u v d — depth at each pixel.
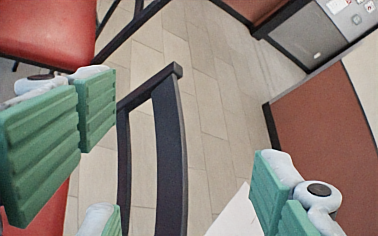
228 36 3.311
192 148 2.034
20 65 1.395
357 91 2.201
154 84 0.466
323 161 2.309
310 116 2.538
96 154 1.506
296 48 4.343
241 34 3.617
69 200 1.278
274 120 2.861
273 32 4.017
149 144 1.792
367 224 1.811
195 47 2.690
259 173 0.100
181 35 2.626
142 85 0.490
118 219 0.109
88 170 1.428
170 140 0.410
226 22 3.479
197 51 2.679
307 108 2.586
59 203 0.540
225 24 3.427
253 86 3.131
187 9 2.957
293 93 2.758
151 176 1.687
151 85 0.469
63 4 0.779
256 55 3.620
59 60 0.712
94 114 0.080
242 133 2.551
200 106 2.319
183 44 2.577
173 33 2.553
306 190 0.075
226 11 3.627
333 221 0.069
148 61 2.147
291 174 0.085
